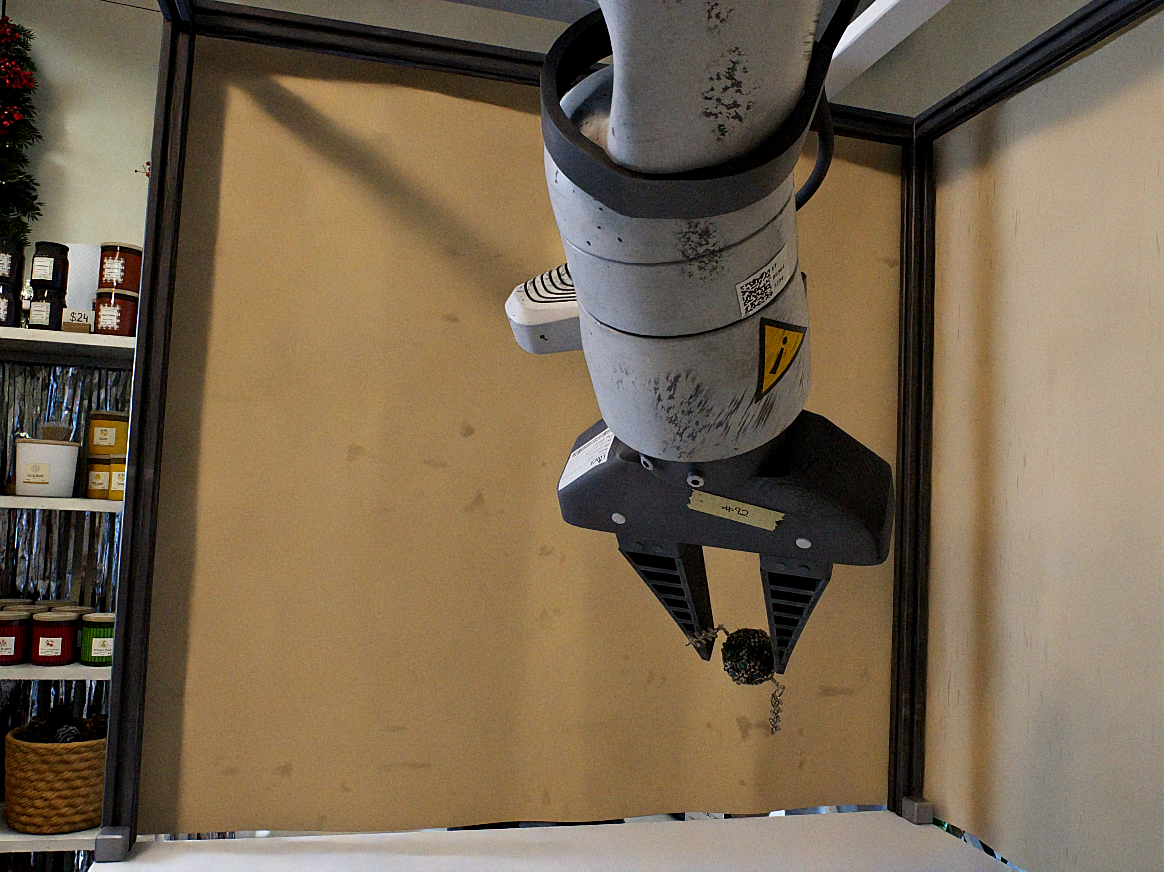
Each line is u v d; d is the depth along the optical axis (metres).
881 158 0.834
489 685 0.719
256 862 0.615
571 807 0.727
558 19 2.491
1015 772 0.673
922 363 0.799
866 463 0.339
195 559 0.671
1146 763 0.566
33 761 1.740
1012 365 0.706
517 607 0.730
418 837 0.677
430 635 0.705
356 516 0.696
